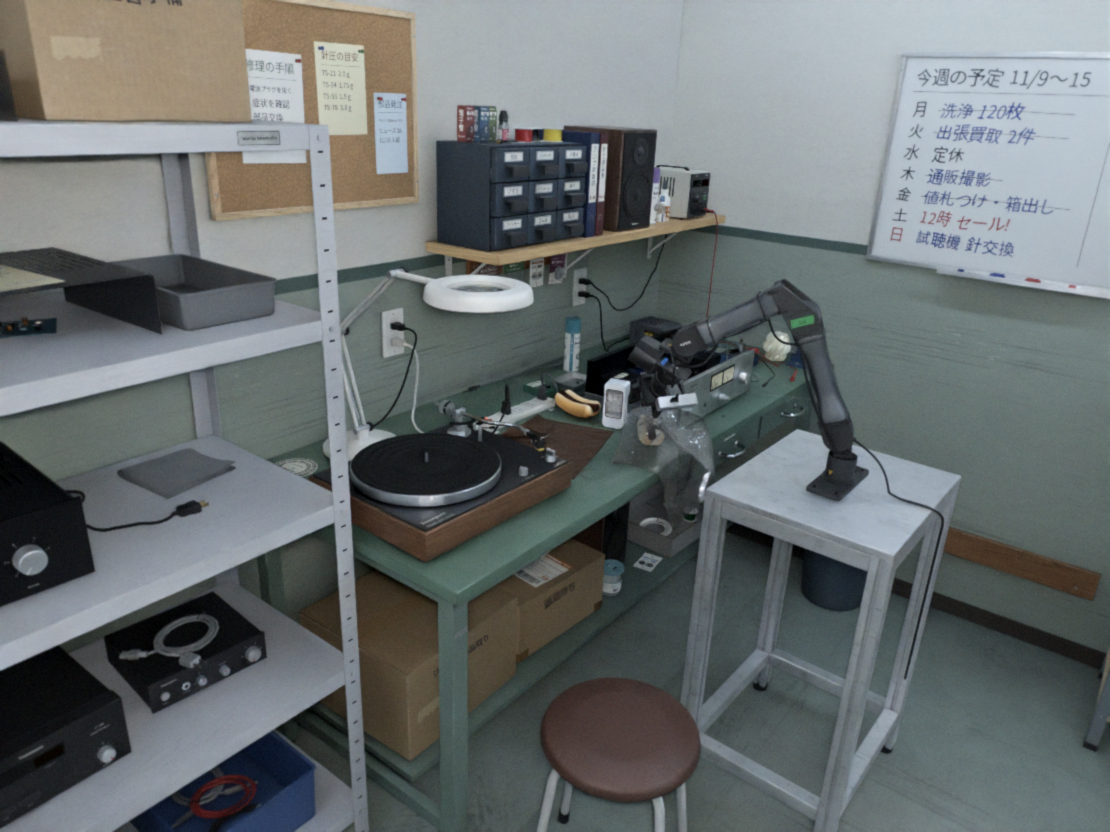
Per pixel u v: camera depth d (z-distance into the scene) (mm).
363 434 1891
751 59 2637
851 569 2630
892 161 2448
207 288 1451
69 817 1240
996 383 2444
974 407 2500
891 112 2424
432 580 1420
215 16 1128
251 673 1559
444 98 2007
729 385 2282
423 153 1999
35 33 977
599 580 2346
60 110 1018
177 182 1528
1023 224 2282
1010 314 2372
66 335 1188
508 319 2422
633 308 2974
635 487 1807
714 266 2912
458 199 1974
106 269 1194
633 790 1421
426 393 2225
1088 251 2205
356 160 1823
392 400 2130
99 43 1031
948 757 2110
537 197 2014
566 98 2374
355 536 1546
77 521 1166
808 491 1732
